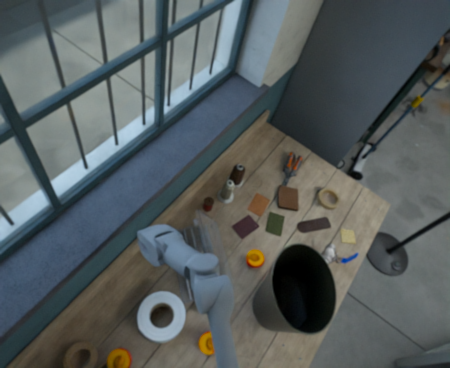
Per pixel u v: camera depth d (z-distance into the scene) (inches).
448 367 83.69
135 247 48.31
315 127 71.78
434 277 96.14
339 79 61.53
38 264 34.50
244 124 60.76
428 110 135.59
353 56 57.34
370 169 113.41
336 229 58.85
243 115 52.17
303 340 48.20
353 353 81.31
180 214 55.09
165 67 37.64
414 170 116.79
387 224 102.87
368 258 95.11
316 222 58.73
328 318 39.27
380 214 62.23
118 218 38.60
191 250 31.16
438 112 136.06
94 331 44.16
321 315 41.54
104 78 30.58
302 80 66.30
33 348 39.55
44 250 35.32
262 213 57.75
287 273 48.49
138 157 43.38
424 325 88.16
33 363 41.21
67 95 28.13
